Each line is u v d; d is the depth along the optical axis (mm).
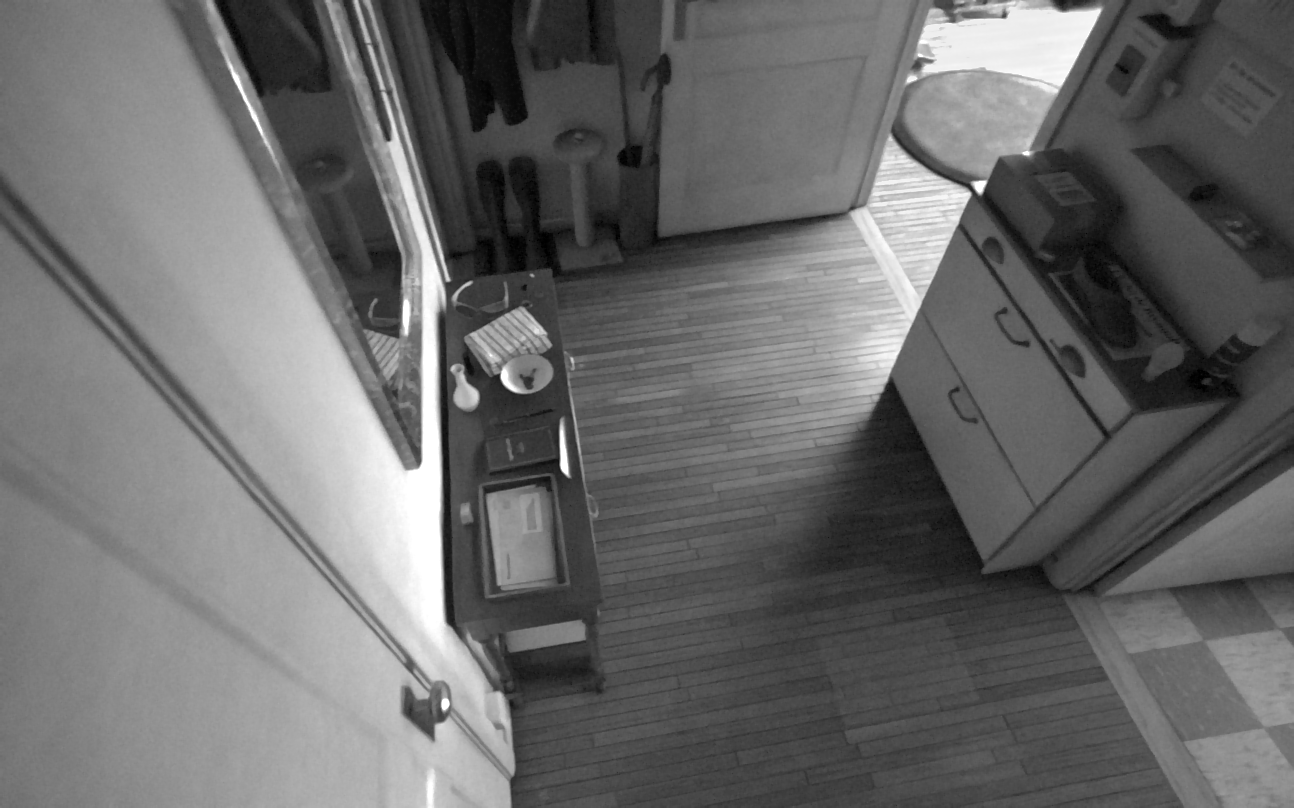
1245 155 1477
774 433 2633
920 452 2582
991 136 3722
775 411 2692
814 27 2603
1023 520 2022
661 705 2069
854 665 2134
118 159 501
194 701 506
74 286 432
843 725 2034
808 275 3130
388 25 2402
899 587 2279
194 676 511
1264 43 1362
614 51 2506
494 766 1733
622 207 3064
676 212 3168
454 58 2497
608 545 2370
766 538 2382
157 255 533
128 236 471
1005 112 3856
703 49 2581
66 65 460
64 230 415
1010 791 1934
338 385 933
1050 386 1828
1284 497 1748
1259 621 2212
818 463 2556
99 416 441
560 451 1620
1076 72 1877
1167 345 1518
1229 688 2094
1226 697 2079
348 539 835
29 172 391
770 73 2721
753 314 2990
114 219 458
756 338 2911
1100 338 1667
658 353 2864
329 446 863
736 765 1974
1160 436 1679
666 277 3124
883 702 2071
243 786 557
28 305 395
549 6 2302
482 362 1772
